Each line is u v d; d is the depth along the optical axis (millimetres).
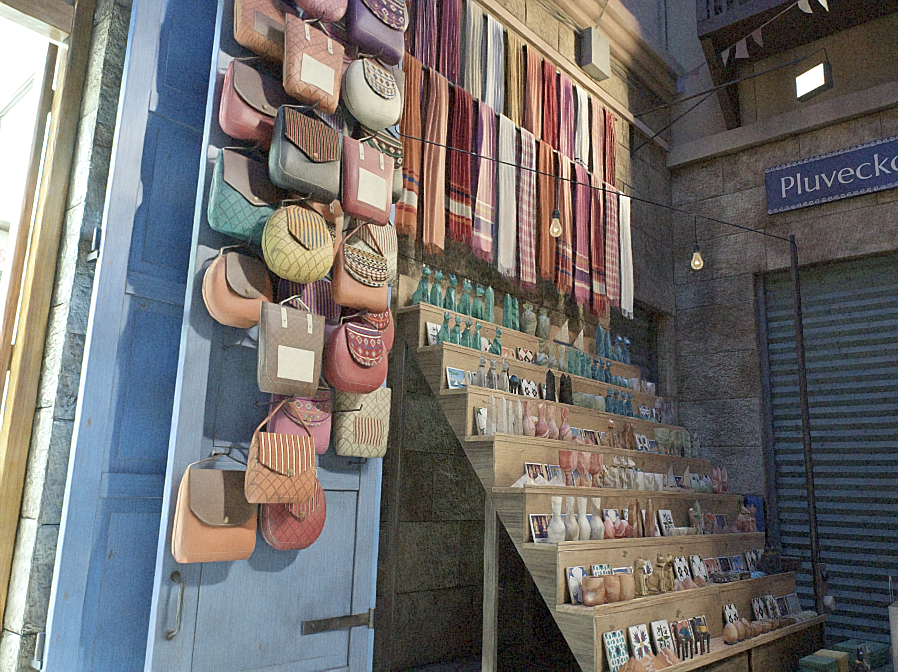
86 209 2380
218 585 2222
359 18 2675
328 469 2579
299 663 2410
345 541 2612
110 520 2219
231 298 2262
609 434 3434
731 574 3206
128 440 2288
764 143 5447
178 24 2594
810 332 5117
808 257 5098
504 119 3861
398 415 3105
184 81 2585
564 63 4790
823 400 4981
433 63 3604
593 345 4447
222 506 2148
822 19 5125
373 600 2726
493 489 2688
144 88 2460
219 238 2357
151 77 2484
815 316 5125
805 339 5141
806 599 4848
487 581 2645
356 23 2667
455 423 2882
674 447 4152
